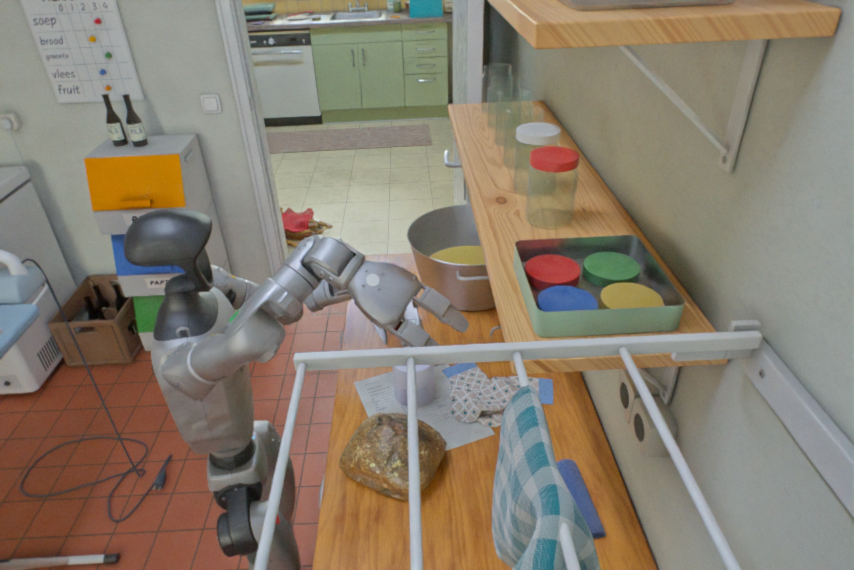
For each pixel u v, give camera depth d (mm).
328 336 2798
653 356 635
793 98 516
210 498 2045
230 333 798
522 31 500
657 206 813
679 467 432
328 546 914
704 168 678
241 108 2470
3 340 1400
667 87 574
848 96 452
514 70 1832
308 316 2942
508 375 1230
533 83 1567
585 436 1083
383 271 802
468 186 1037
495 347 547
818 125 486
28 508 2037
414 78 5318
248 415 1113
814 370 506
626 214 916
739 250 613
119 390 2530
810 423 493
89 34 2294
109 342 2610
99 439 2296
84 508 2029
